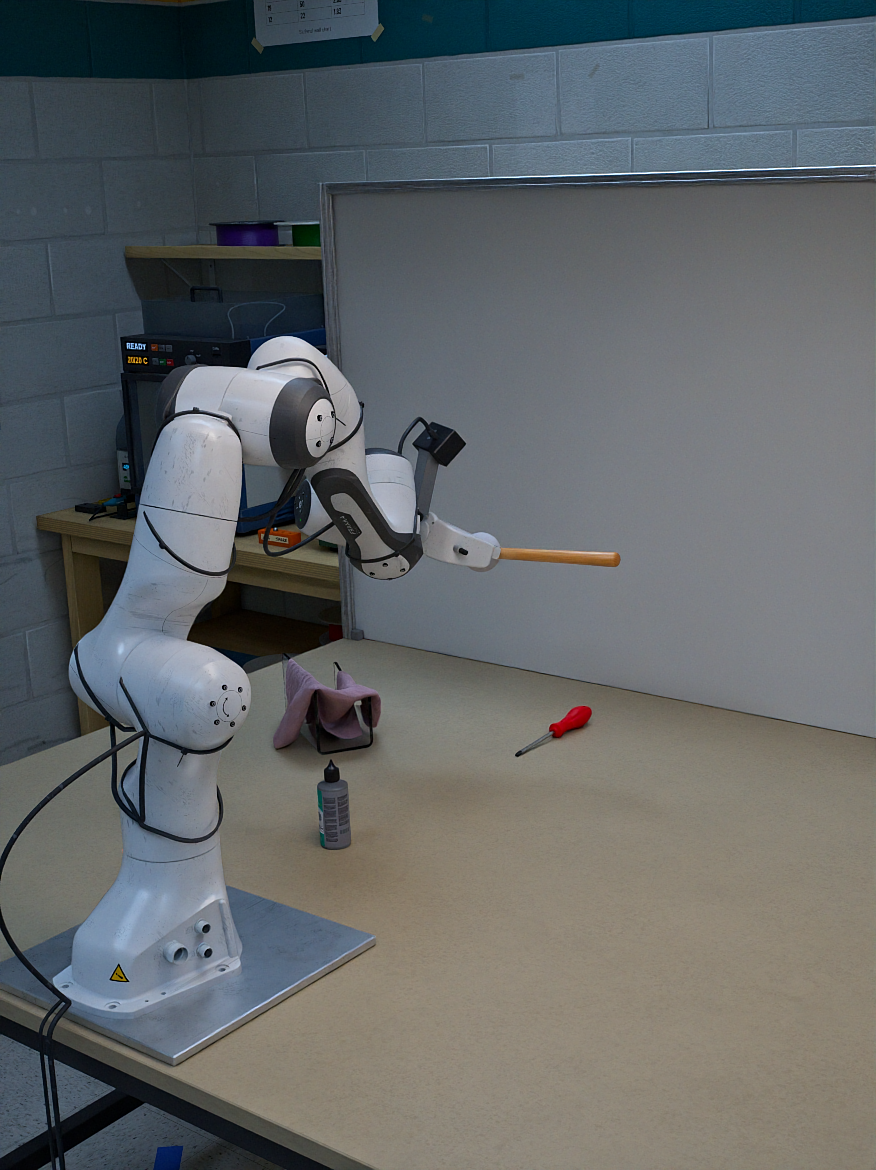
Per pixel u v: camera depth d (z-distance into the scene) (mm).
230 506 1784
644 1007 1762
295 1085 1640
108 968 1778
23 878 2148
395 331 2943
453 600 3001
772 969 1832
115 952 1777
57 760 2575
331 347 3022
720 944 1894
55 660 4396
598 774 2426
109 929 1797
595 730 2611
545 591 2864
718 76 3474
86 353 4341
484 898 2035
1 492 4188
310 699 2519
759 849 2145
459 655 3023
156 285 4498
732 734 2569
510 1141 1533
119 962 1773
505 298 2776
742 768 2427
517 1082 1629
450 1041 1709
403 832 2245
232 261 4525
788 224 2426
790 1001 1763
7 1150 3043
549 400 2767
